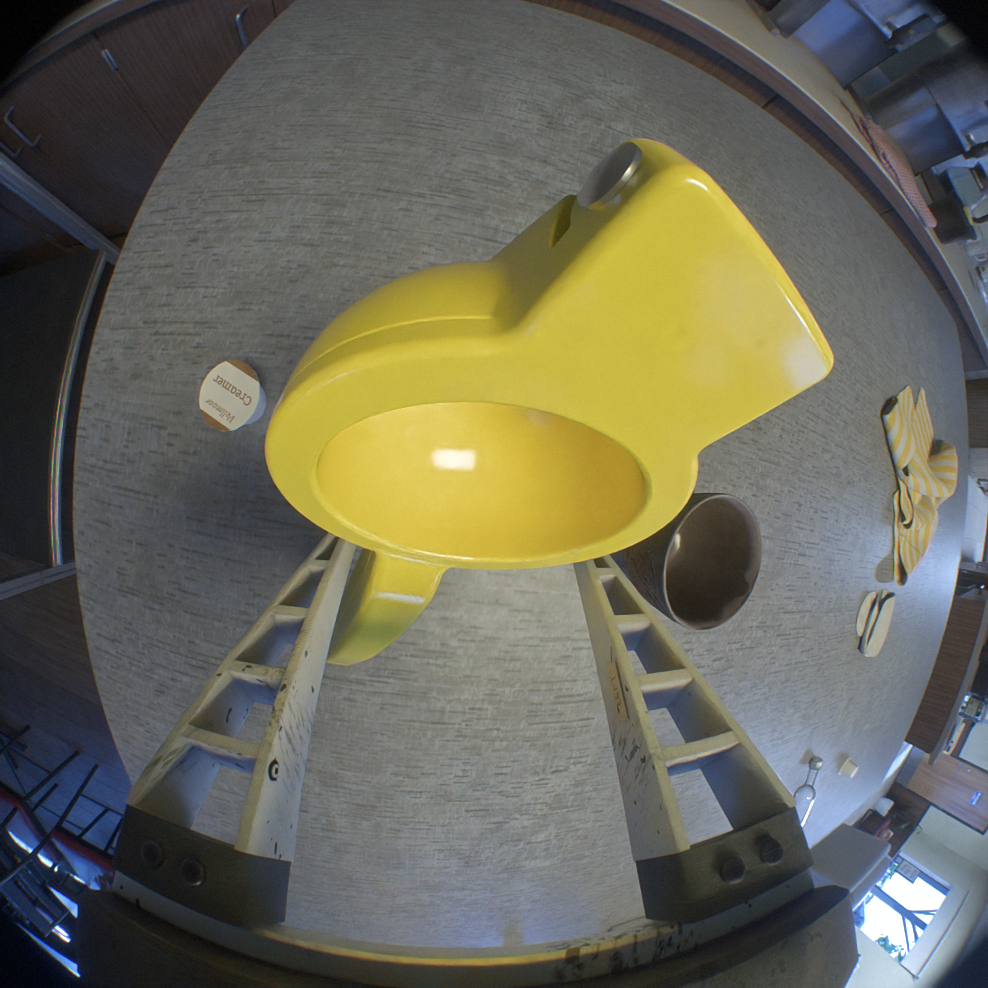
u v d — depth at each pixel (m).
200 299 0.169
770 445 0.268
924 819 1.939
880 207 0.388
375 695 0.211
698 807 0.291
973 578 1.295
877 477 0.322
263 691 0.059
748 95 0.307
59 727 0.708
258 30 0.206
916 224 0.343
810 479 0.284
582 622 0.238
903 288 0.352
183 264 0.163
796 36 0.251
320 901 0.207
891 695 0.411
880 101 0.252
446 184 0.198
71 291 0.523
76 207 0.419
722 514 0.201
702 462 0.251
